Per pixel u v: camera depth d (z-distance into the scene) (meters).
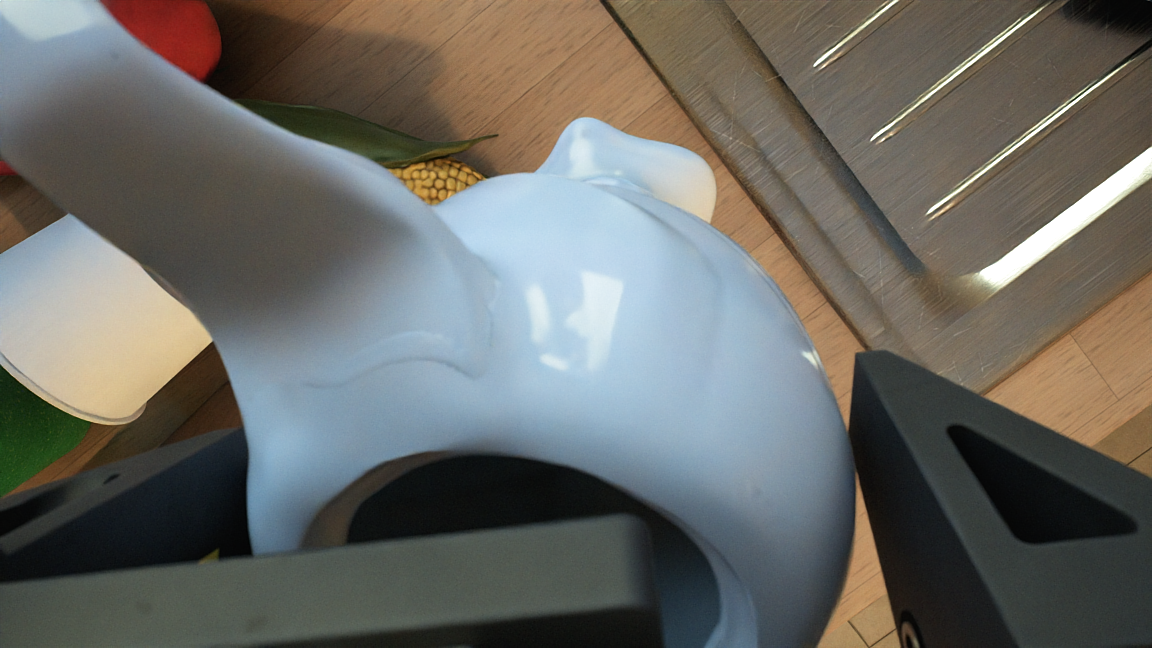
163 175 0.066
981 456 0.088
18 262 0.299
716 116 0.355
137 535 0.083
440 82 0.360
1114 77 0.354
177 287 0.080
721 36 0.353
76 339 0.296
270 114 0.317
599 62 0.358
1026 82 0.358
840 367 0.370
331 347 0.081
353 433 0.080
